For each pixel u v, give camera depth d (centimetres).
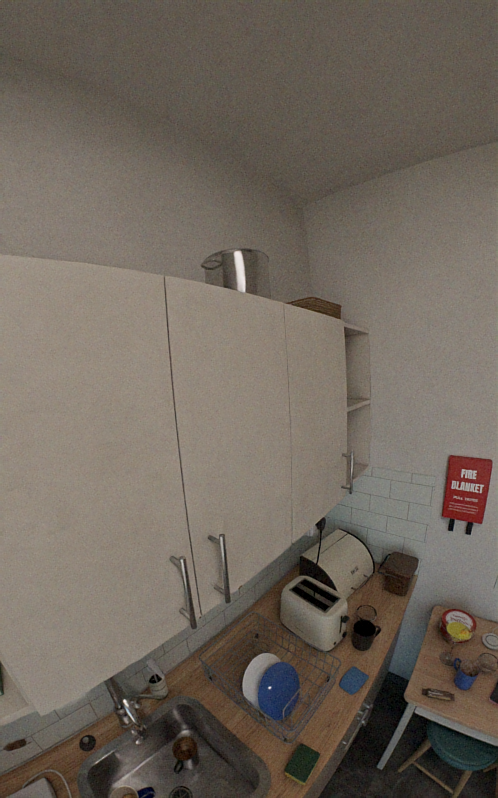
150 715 68.0
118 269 37.7
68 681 33.5
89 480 37.0
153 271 76.0
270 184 112.7
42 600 31.9
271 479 67.8
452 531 106.2
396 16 32.4
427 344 106.6
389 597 110.1
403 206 99.6
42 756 50.0
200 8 35.1
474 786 60.6
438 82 49.0
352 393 131.6
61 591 33.9
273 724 58.3
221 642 98.6
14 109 41.9
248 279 69.3
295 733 56.2
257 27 40.7
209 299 50.5
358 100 62.7
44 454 32.5
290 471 73.8
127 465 41.1
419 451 116.0
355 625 91.5
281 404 68.8
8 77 38.1
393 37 38.5
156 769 59.7
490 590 95.4
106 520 38.9
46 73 43.8
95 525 37.7
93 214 61.5
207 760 63.2
